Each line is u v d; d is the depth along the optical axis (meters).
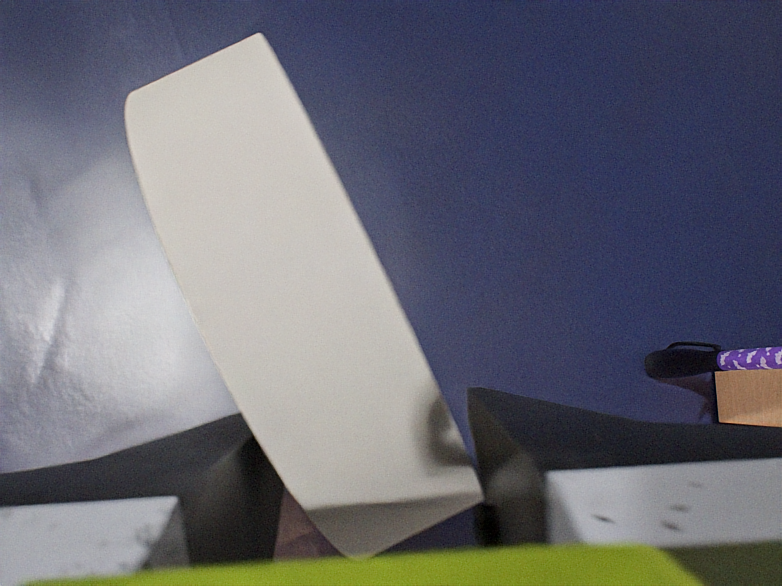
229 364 0.082
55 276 0.322
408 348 0.084
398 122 0.368
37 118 0.331
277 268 0.082
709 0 0.421
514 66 0.388
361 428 0.086
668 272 0.389
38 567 0.050
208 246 0.082
